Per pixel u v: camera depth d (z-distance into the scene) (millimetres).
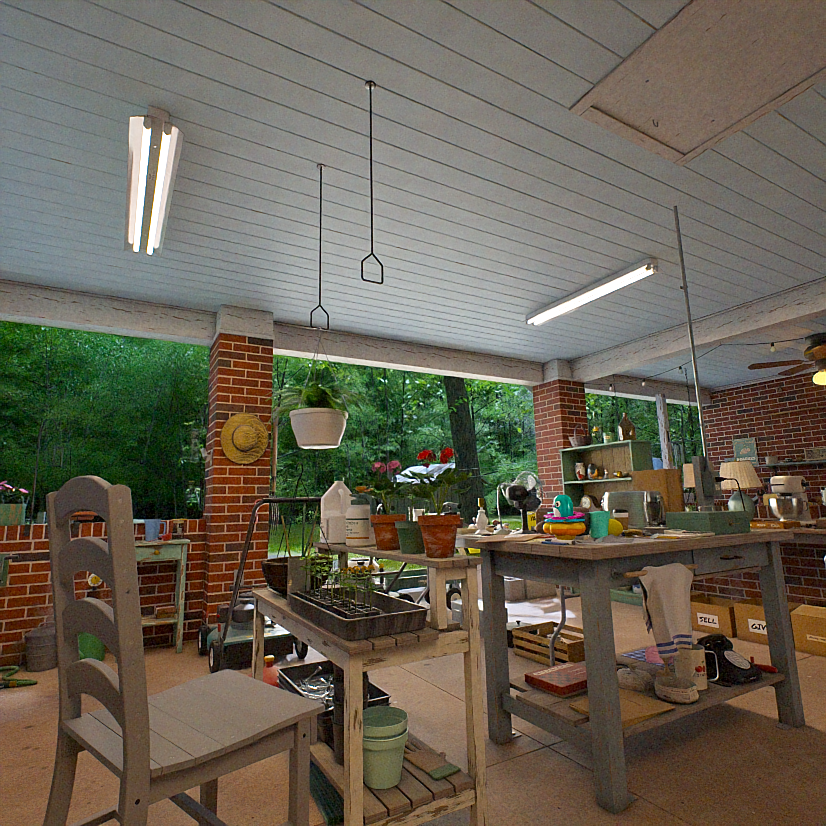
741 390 7304
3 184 2530
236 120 2148
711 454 7613
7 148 2281
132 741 992
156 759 1055
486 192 2688
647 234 3153
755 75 1970
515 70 1931
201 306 4111
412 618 1446
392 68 1910
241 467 3930
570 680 2037
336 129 2213
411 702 2508
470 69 1922
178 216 2841
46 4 1639
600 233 3129
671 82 1994
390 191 2660
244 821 1587
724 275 3764
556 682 2018
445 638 1474
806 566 3801
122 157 2356
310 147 2320
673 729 2148
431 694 2607
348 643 1338
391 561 9964
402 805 1328
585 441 5414
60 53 1819
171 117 2123
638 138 2287
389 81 1968
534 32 1777
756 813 1567
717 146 2376
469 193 2697
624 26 1762
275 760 1965
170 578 3758
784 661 2190
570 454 5624
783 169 2555
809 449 6343
